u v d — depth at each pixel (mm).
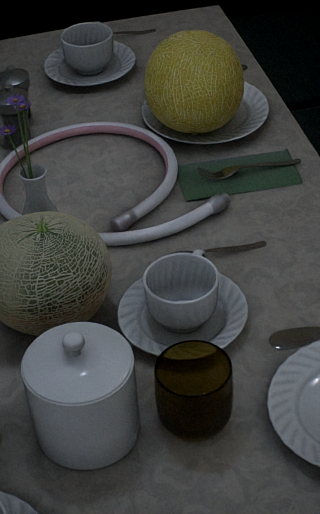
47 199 1145
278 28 2206
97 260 1042
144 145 1379
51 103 1479
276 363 1051
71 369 901
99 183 1316
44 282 1006
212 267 1073
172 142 1381
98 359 910
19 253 1017
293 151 1351
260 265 1174
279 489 925
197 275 1102
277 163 1316
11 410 1018
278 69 2062
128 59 1539
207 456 961
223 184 1296
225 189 1288
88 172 1336
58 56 1560
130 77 1526
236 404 1010
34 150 1378
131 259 1194
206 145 1372
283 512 904
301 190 1282
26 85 1385
